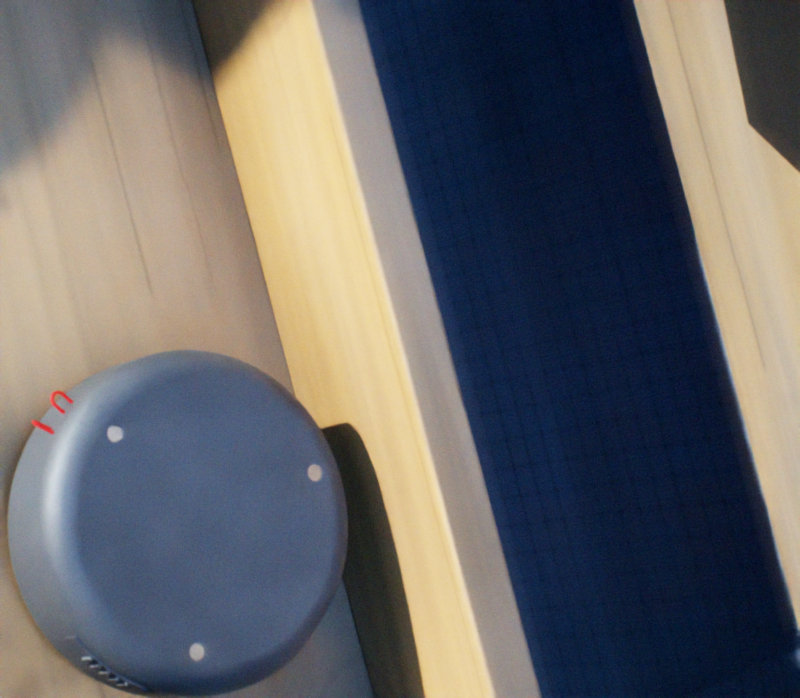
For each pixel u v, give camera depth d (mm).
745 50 85
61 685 552
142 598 528
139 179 590
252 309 605
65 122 579
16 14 575
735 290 522
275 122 585
